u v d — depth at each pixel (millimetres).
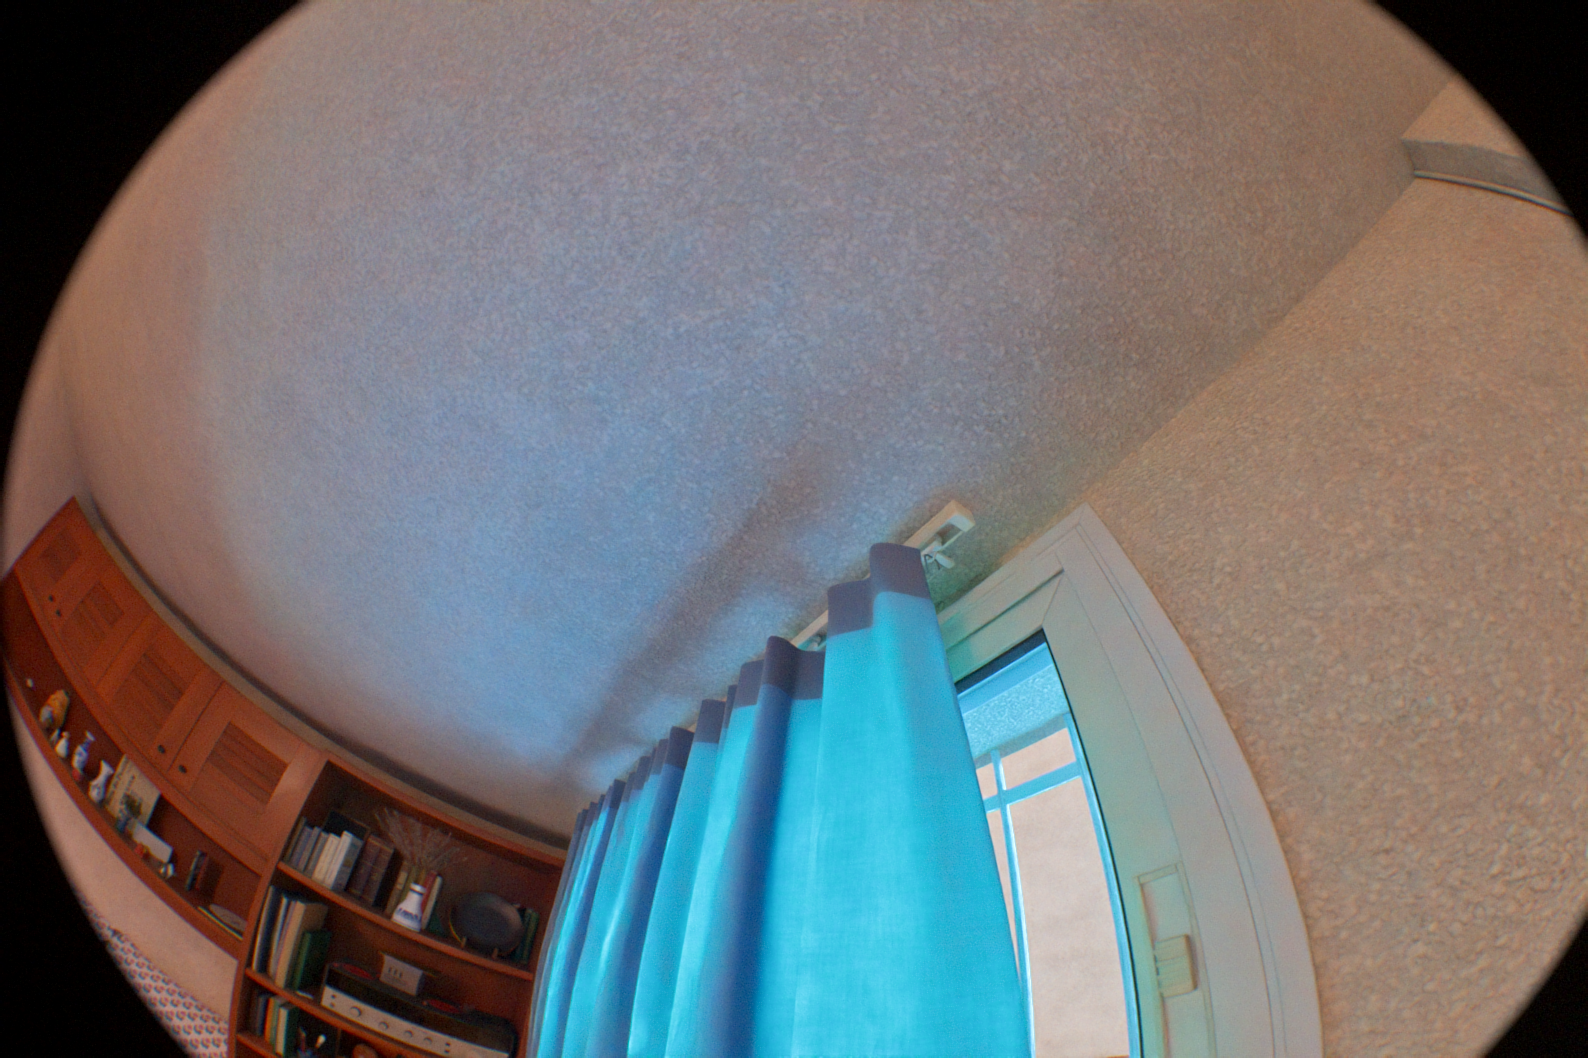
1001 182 209
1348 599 150
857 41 142
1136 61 121
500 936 936
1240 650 193
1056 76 146
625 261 250
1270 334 241
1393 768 98
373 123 117
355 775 871
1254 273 215
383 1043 365
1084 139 177
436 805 1245
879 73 160
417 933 699
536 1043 396
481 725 725
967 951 145
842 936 172
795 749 372
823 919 182
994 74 153
